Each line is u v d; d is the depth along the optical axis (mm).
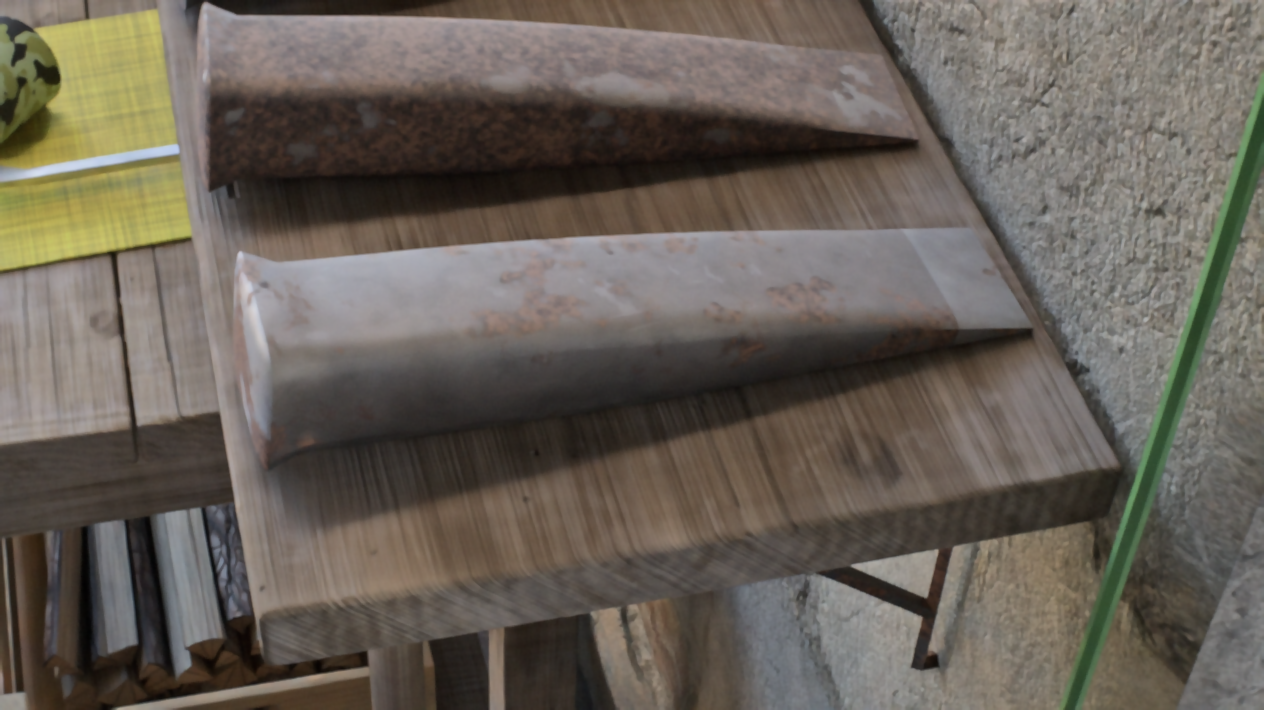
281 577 516
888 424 563
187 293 1049
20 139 1127
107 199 1094
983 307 587
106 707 1566
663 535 531
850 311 568
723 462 550
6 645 1488
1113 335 563
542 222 615
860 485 546
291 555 521
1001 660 680
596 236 612
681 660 1221
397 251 603
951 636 724
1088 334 579
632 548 528
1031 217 606
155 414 988
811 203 626
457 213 616
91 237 1072
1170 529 549
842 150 645
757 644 990
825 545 544
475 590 520
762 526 535
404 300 534
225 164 603
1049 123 583
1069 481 552
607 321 542
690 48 646
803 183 633
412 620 522
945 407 568
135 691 1461
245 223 609
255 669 1486
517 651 1216
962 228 616
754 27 689
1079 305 582
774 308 560
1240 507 521
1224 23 479
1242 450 512
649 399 562
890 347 576
